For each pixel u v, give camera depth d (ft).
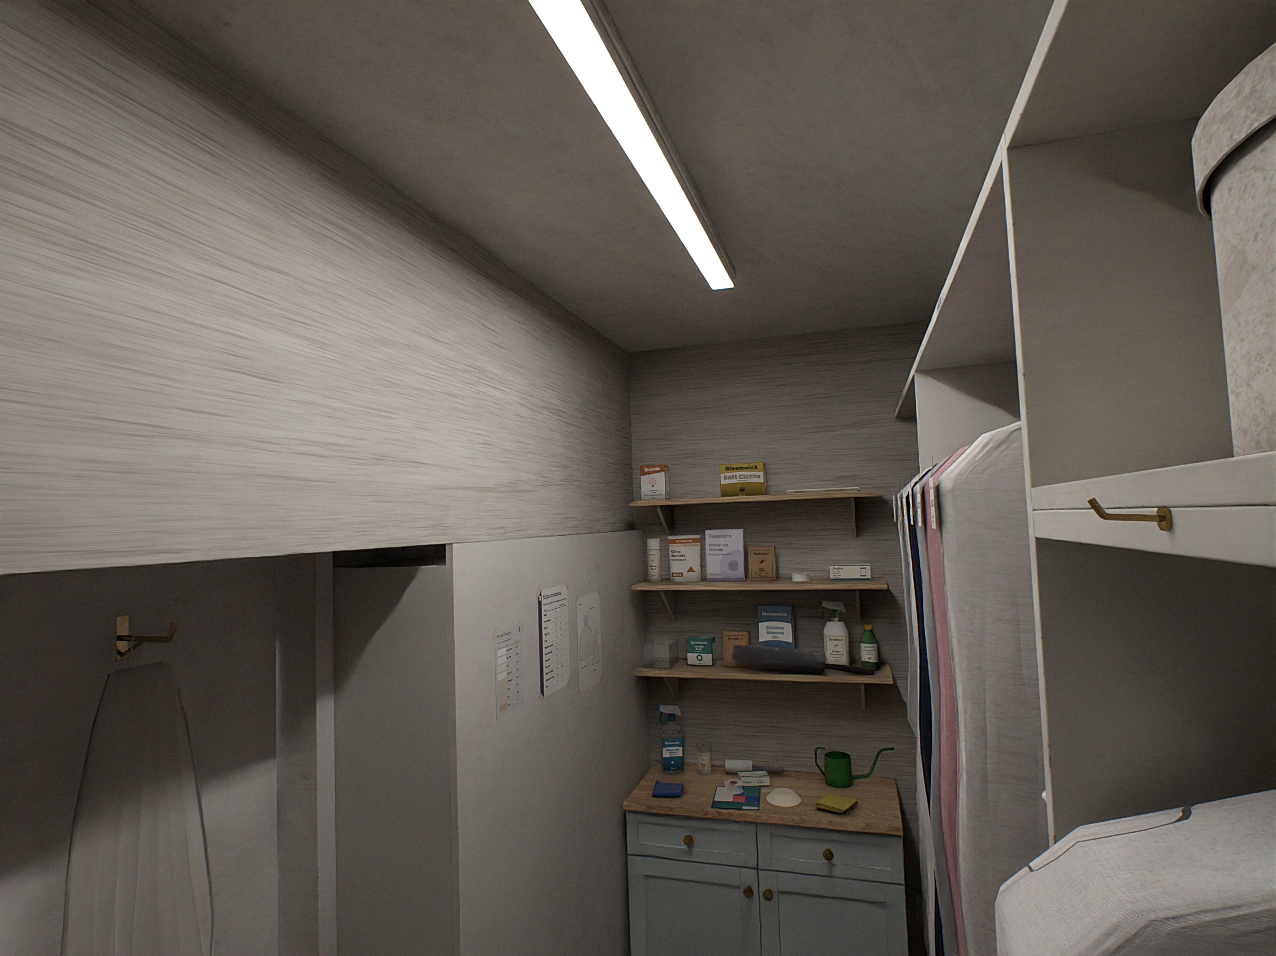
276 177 3.844
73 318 2.787
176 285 3.231
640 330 8.776
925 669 4.810
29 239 2.647
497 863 5.483
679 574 9.039
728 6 3.258
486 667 5.483
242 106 3.644
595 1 3.066
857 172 4.893
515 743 5.869
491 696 5.533
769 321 8.564
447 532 5.285
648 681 9.584
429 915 5.022
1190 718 2.075
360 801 5.242
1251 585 2.047
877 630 8.741
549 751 6.488
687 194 4.792
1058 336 2.232
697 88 3.877
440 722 5.074
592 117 4.122
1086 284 2.216
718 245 5.853
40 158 2.696
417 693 5.143
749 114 4.145
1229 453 2.080
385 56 3.522
